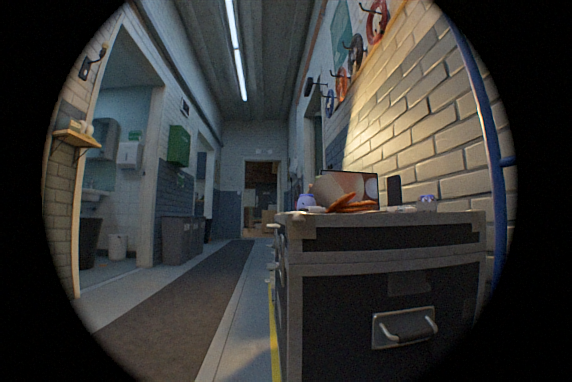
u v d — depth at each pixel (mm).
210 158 4738
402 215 397
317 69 2327
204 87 3881
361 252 382
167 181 2498
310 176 3047
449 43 548
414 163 774
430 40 635
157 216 2251
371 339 362
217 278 1808
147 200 2130
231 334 922
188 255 2544
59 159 1001
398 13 787
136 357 660
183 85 2826
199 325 979
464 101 528
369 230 390
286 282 415
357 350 358
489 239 451
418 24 681
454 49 535
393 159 915
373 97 1081
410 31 739
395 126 891
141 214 2118
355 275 377
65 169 1055
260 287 1611
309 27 2730
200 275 1881
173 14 2310
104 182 2575
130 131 2697
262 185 9343
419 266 385
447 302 380
